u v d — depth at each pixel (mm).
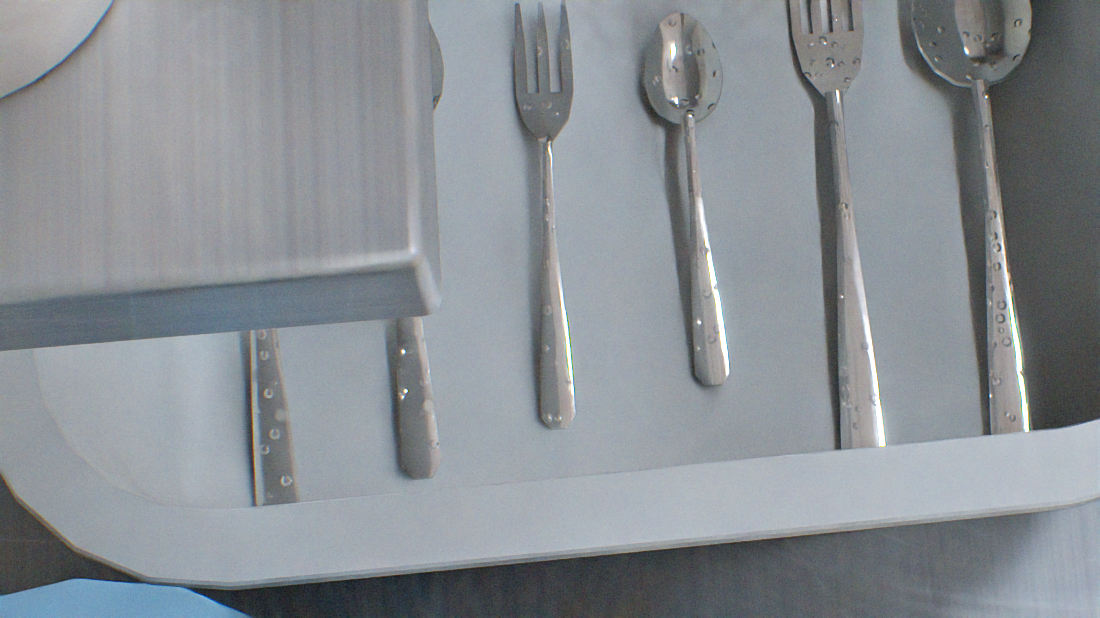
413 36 547
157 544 911
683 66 1098
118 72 544
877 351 1070
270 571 908
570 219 1084
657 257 1080
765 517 912
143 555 910
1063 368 1068
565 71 1097
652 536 911
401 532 911
